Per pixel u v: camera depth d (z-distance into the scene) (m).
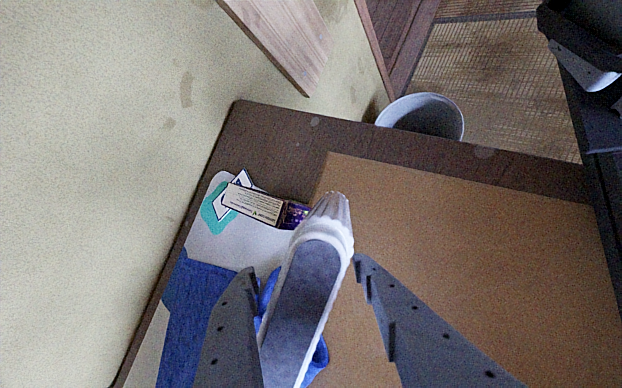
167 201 0.371
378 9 1.166
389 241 0.216
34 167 0.247
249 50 0.395
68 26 0.233
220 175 0.363
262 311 0.254
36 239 0.267
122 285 0.360
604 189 0.145
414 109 0.780
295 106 0.530
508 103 0.798
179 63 0.320
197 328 0.309
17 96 0.223
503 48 0.843
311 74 0.506
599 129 0.135
